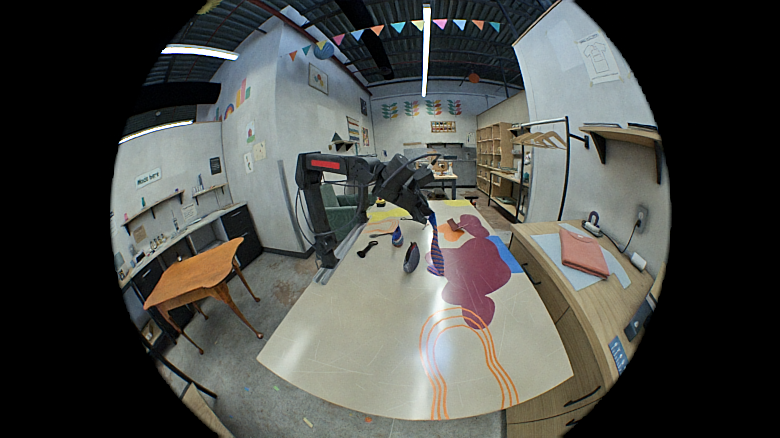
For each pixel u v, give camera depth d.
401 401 0.177
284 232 1.834
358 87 3.573
